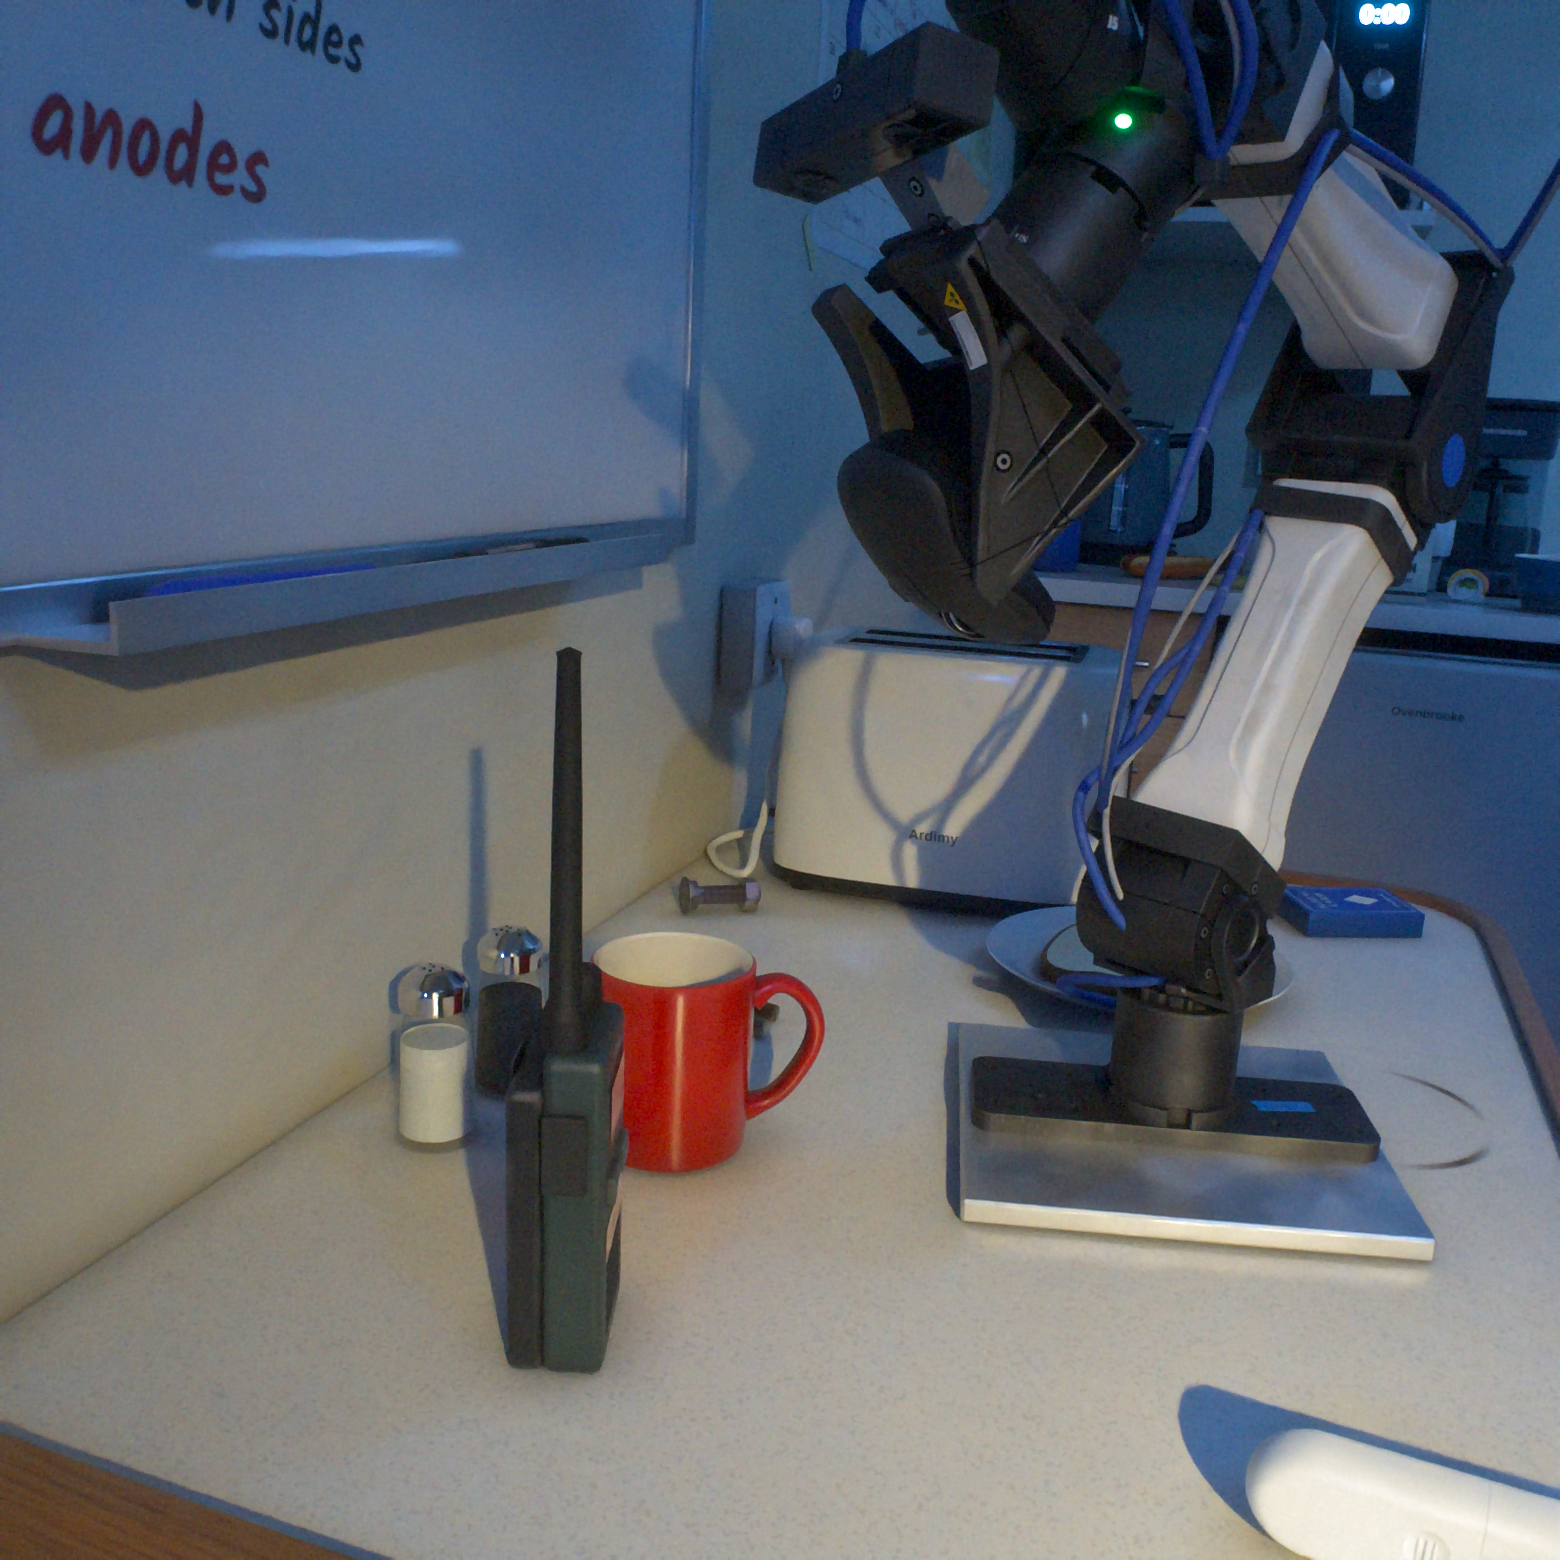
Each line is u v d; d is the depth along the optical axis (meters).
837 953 0.994
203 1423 0.497
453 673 0.809
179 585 0.539
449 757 0.815
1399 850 1.897
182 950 0.623
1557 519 2.285
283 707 0.670
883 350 0.568
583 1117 0.508
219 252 0.575
